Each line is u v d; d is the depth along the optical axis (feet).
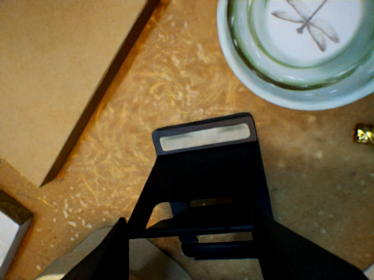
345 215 0.667
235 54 0.578
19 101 0.761
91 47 0.669
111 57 0.661
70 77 0.703
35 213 0.925
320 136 0.640
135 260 0.750
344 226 0.674
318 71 0.579
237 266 0.776
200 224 0.524
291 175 0.678
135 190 0.803
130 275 0.690
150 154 0.763
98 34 0.656
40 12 0.681
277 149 0.672
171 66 0.690
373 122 0.605
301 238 0.431
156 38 0.684
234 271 0.782
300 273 0.364
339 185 0.654
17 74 0.741
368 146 0.619
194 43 0.663
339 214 0.670
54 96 0.728
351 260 0.689
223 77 0.664
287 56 0.590
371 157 0.622
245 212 0.509
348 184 0.649
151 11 0.658
